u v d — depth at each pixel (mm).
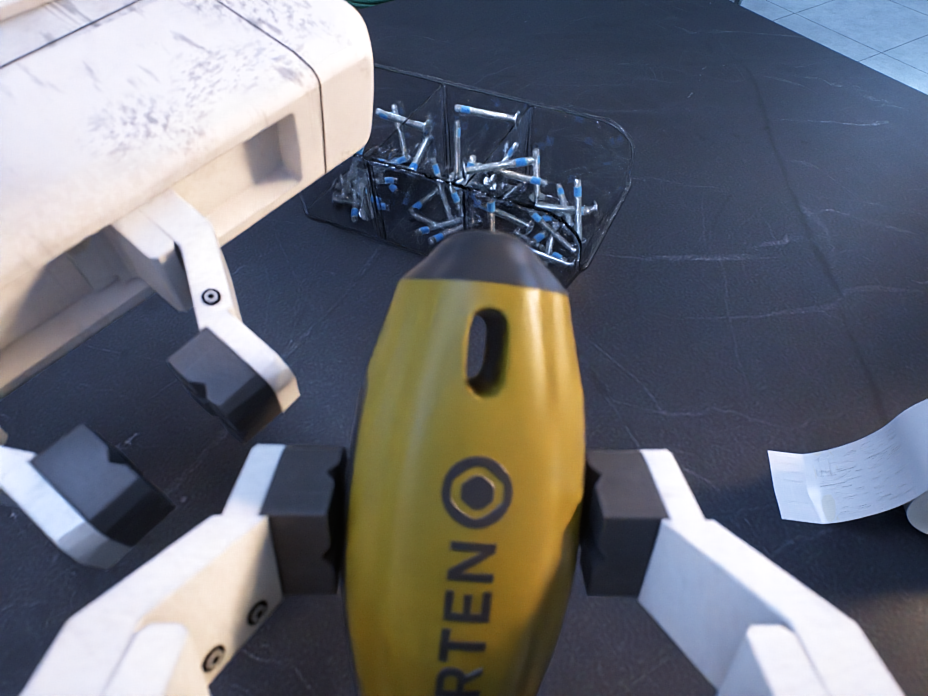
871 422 374
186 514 348
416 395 79
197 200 139
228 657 82
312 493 85
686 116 597
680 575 82
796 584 73
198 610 73
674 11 745
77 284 127
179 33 130
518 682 83
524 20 741
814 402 384
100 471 96
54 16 130
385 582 80
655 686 287
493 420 78
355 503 84
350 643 88
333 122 148
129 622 65
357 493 84
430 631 78
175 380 409
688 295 445
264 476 87
